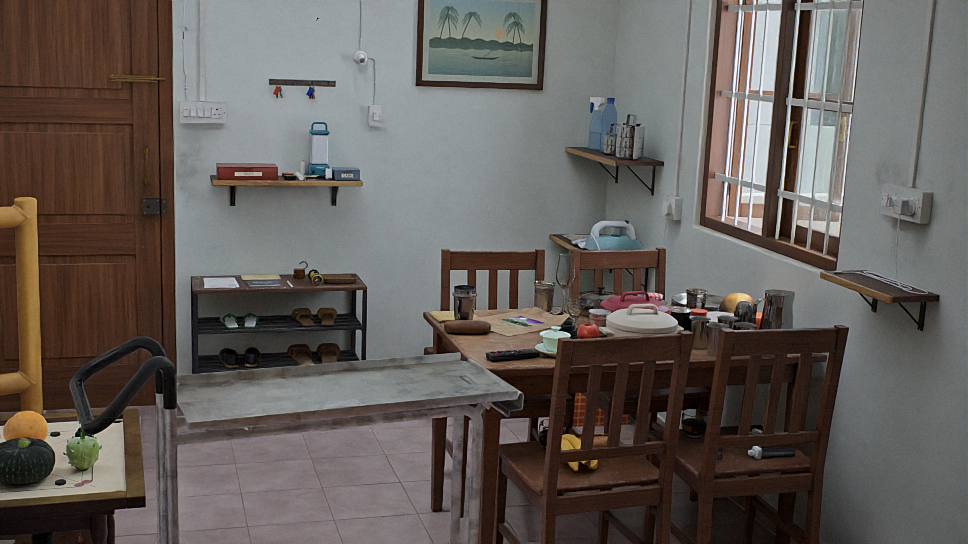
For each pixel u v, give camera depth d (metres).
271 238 5.207
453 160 5.369
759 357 3.363
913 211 3.274
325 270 5.308
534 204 5.528
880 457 3.517
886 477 3.489
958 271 3.157
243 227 5.161
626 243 5.067
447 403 2.557
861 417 3.611
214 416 2.420
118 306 5.085
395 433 5.013
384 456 4.732
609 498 3.337
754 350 3.340
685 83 4.760
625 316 3.643
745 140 4.613
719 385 3.345
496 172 5.440
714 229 4.611
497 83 5.327
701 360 3.610
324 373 2.761
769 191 4.191
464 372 2.818
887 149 3.456
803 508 3.946
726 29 4.540
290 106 5.106
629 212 5.358
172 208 5.056
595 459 3.284
